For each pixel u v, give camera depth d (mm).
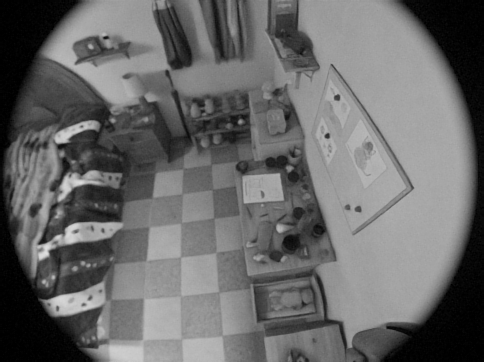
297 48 945
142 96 1646
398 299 579
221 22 1413
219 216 1848
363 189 722
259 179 1342
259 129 1362
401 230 560
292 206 1229
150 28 1415
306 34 1010
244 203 1266
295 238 1070
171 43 1439
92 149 1681
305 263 1058
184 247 1722
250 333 1356
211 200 1940
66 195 1478
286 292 1347
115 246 1760
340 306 1056
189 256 1680
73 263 1236
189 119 1840
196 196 1975
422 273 478
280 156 1362
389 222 613
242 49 1644
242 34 1497
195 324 1407
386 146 571
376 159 624
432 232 444
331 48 799
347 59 705
